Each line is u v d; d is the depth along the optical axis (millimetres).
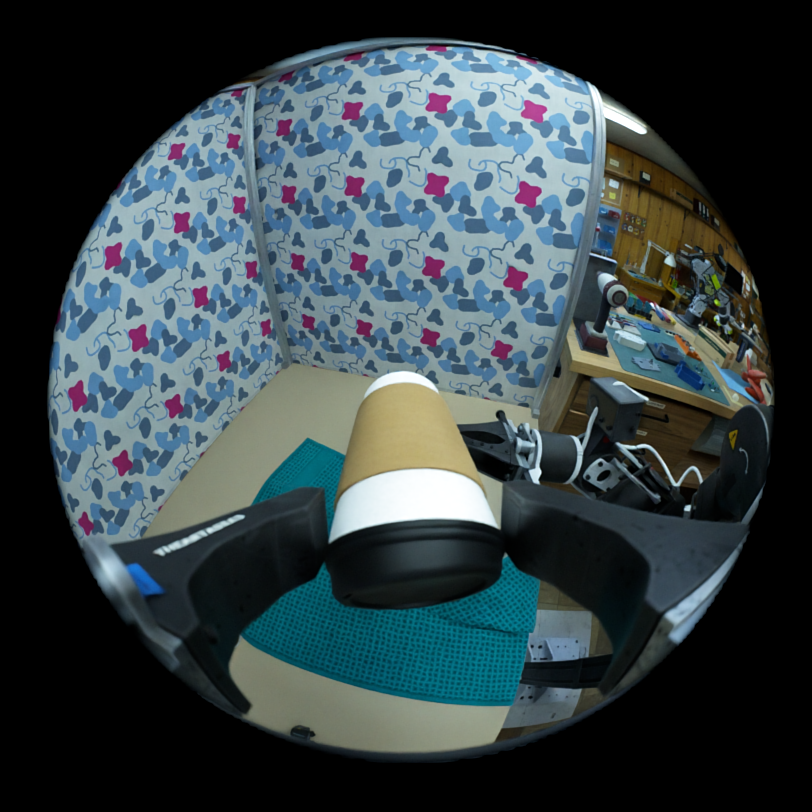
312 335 786
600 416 267
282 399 749
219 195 449
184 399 520
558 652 489
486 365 689
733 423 154
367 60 277
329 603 378
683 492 1160
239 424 673
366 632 347
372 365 795
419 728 223
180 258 422
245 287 629
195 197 393
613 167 1930
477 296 585
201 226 441
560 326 548
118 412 357
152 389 433
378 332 718
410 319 669
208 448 608
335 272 639
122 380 359
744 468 124
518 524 81
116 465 354
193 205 398
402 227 530
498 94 299
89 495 275
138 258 326
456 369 723
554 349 585
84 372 267
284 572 69
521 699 399
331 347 795
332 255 611
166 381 465
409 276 599
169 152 259
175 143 255
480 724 221
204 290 510
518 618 348
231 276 574
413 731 218
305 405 732
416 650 327
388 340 726
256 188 523
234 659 277
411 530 73
